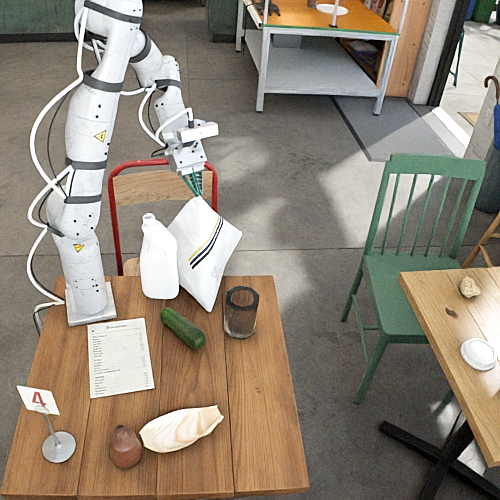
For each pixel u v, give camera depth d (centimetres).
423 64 407.0
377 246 267.2
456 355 118.0
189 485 89.2
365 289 240.3
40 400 80.7
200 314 122.7
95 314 117.8
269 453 95.5
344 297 235.0
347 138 364.9
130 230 261.9
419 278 139.2
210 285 121.8
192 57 477.4
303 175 318.4
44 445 91.9
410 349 212.7
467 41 629.5
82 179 93.8
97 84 84.7
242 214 280.4
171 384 106.3
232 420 100.7
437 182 326.3
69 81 413.0
